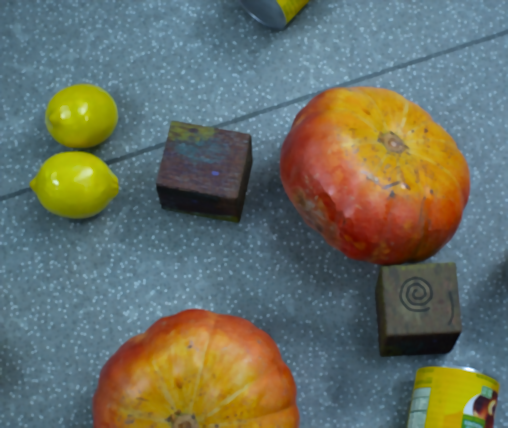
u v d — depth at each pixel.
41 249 1.188
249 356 1.020
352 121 1.094
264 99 1.239
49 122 1.167
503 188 1.199
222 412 1.009
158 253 1.184
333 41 1.260
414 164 1.094
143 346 1.035
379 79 1.244
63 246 1.189
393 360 1.142
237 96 1.241
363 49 1.256
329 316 1.158
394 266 1.093
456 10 1.270
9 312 1.166
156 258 1.182
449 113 1.229
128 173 1.214
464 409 1.048
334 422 1.122
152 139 1.226
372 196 1.059
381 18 1.268
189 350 1.016
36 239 1.192
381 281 1.091
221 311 1.162
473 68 1.246
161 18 1.274
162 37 1.266
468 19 1.266
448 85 1.240
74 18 1.277
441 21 1.266
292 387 1.041
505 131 1.221
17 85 1.251
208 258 1.181
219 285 1.171
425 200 1.077
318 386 1.135
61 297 1.170
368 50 1.256
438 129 1.136
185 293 1.169
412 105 1.144
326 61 1.252
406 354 1.137
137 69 1.254
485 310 1.156
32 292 1.173
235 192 1.133
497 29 1.261
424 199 1.077
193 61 1.256
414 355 1.142
